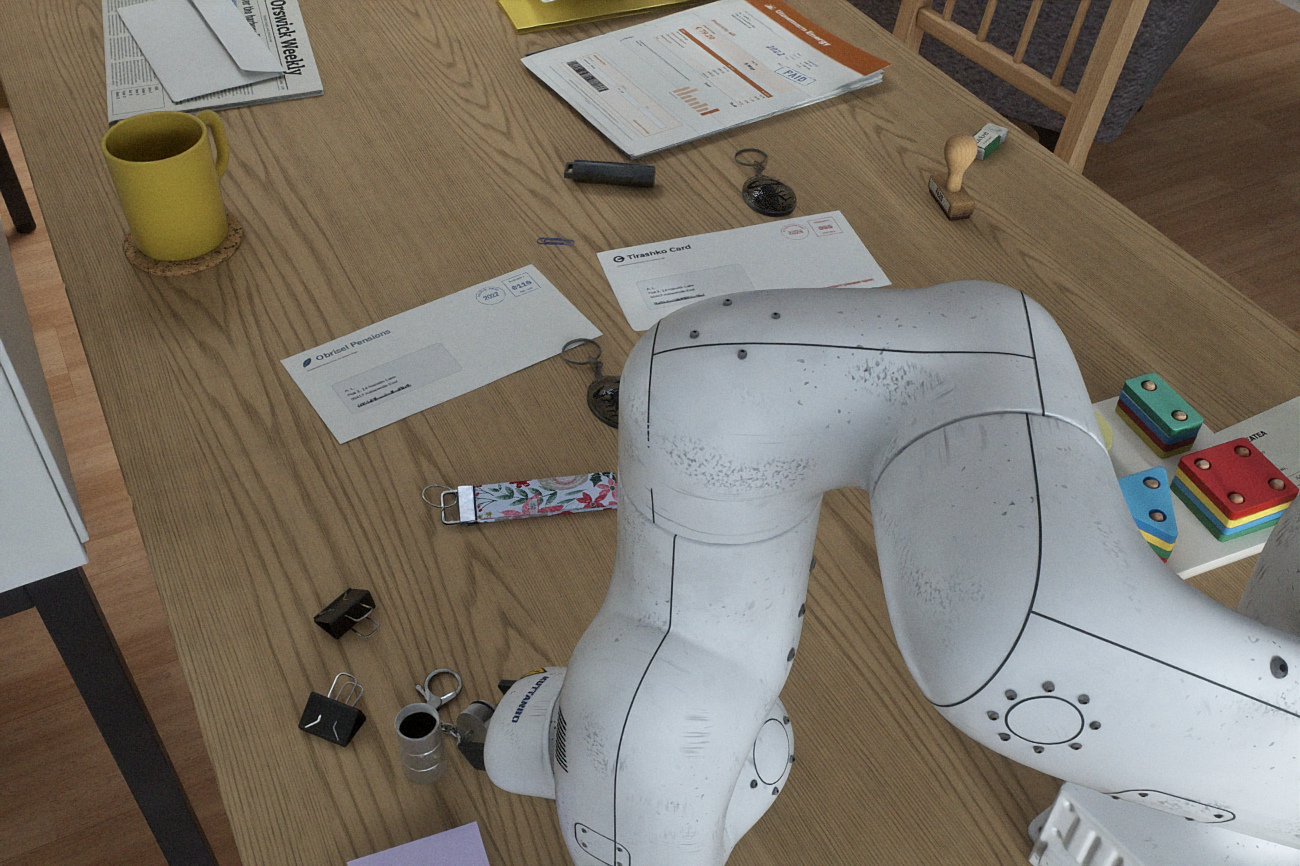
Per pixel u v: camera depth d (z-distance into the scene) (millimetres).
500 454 898
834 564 830
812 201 1126
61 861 1464
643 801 503
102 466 1912
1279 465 899
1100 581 360
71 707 1611
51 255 2284
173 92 1228
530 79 1274
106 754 1564
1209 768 376
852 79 1253
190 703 1617
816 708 751
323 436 909
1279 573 525
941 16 1785
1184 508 855
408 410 927
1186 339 997
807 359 427
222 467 886
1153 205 2437
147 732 1025
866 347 428
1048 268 1060
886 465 422
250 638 782
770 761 591
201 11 1329
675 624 496
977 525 375
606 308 1016
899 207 1121
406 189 1132
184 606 799
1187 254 1077
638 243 1079
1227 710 365
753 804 586
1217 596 815
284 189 1130
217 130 1067
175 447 899
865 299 444
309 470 885
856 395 426
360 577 818
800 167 1165
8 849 1474
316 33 1337
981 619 363
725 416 427
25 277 2238
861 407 427
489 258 1061
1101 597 358
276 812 699
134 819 1502
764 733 590
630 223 1099
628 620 507
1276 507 829
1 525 813
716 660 496
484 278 1042
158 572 819
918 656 381
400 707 748
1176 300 1032
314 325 997
